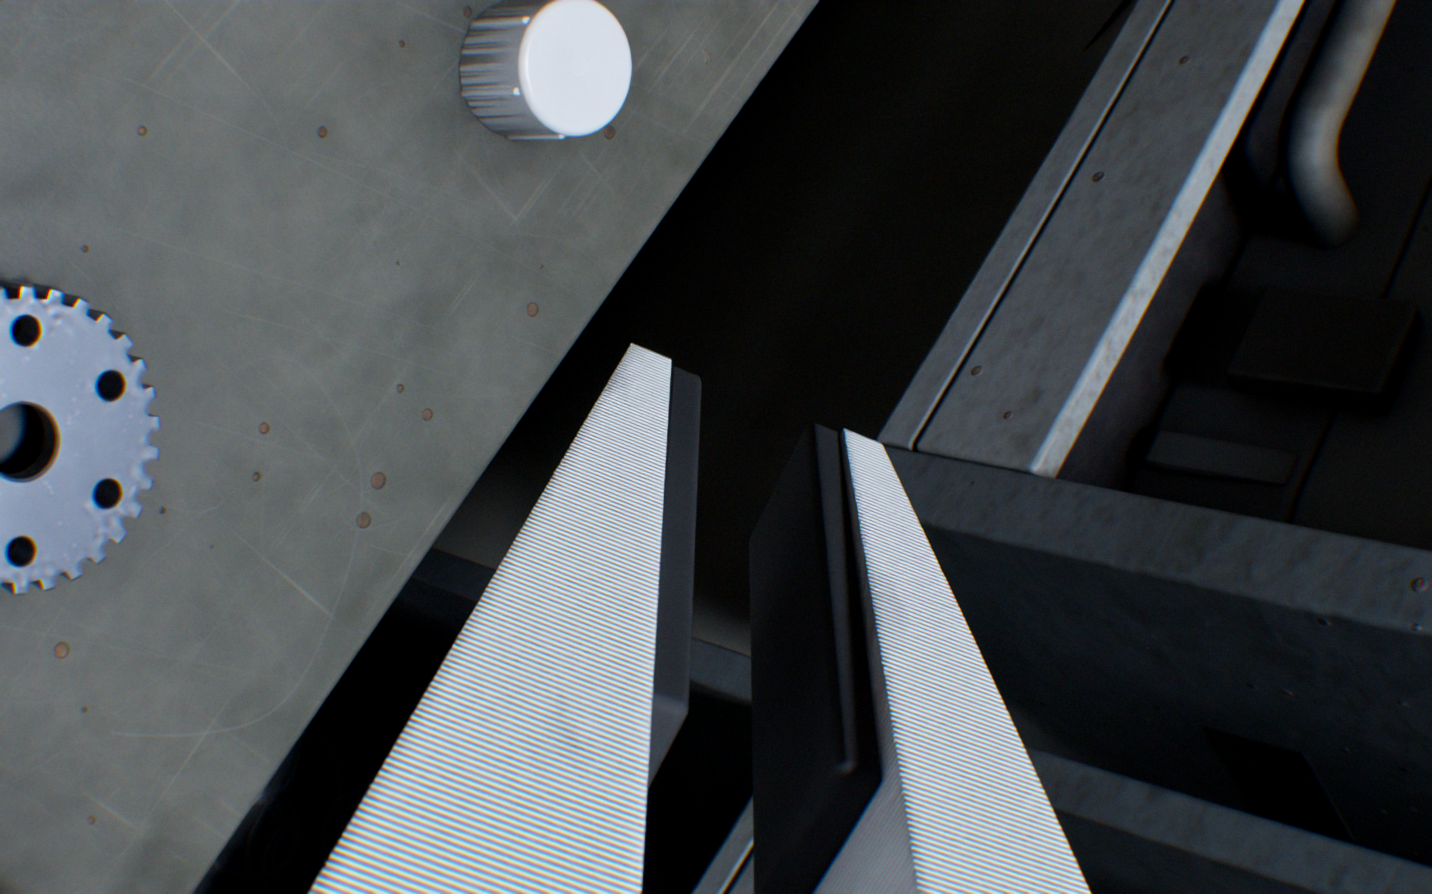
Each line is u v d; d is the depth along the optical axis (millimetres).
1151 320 515
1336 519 456
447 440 510
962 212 731
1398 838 426
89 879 447
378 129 482
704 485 712
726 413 734
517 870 51
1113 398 506
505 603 65
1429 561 336
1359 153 533
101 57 424
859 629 77
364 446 492
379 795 52
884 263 738
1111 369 436
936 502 431
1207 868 337
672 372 94
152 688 455
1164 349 522
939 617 79
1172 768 478
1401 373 466
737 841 403
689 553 77
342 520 490
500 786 55
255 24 452
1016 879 62
